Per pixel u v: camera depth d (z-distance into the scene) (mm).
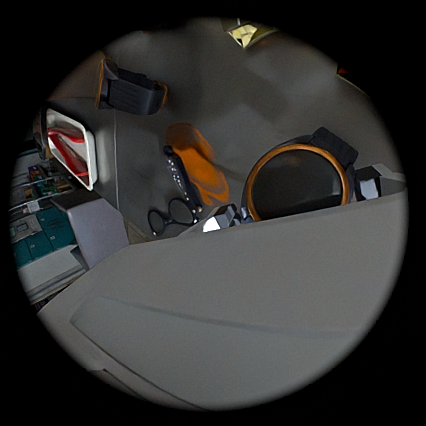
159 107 163
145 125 204
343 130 101
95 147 301
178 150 187
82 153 345
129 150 241
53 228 2150
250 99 127
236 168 155
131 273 71
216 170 169
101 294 67
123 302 58
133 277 67
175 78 157
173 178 208
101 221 1456
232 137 147
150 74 172
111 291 65
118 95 129
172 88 163
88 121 287
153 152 212
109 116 243
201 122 159
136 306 53
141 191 258
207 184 181
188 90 154
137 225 303
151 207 257
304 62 97
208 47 128
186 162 186
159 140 199
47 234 2043
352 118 95
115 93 128
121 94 129
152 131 201
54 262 1957
